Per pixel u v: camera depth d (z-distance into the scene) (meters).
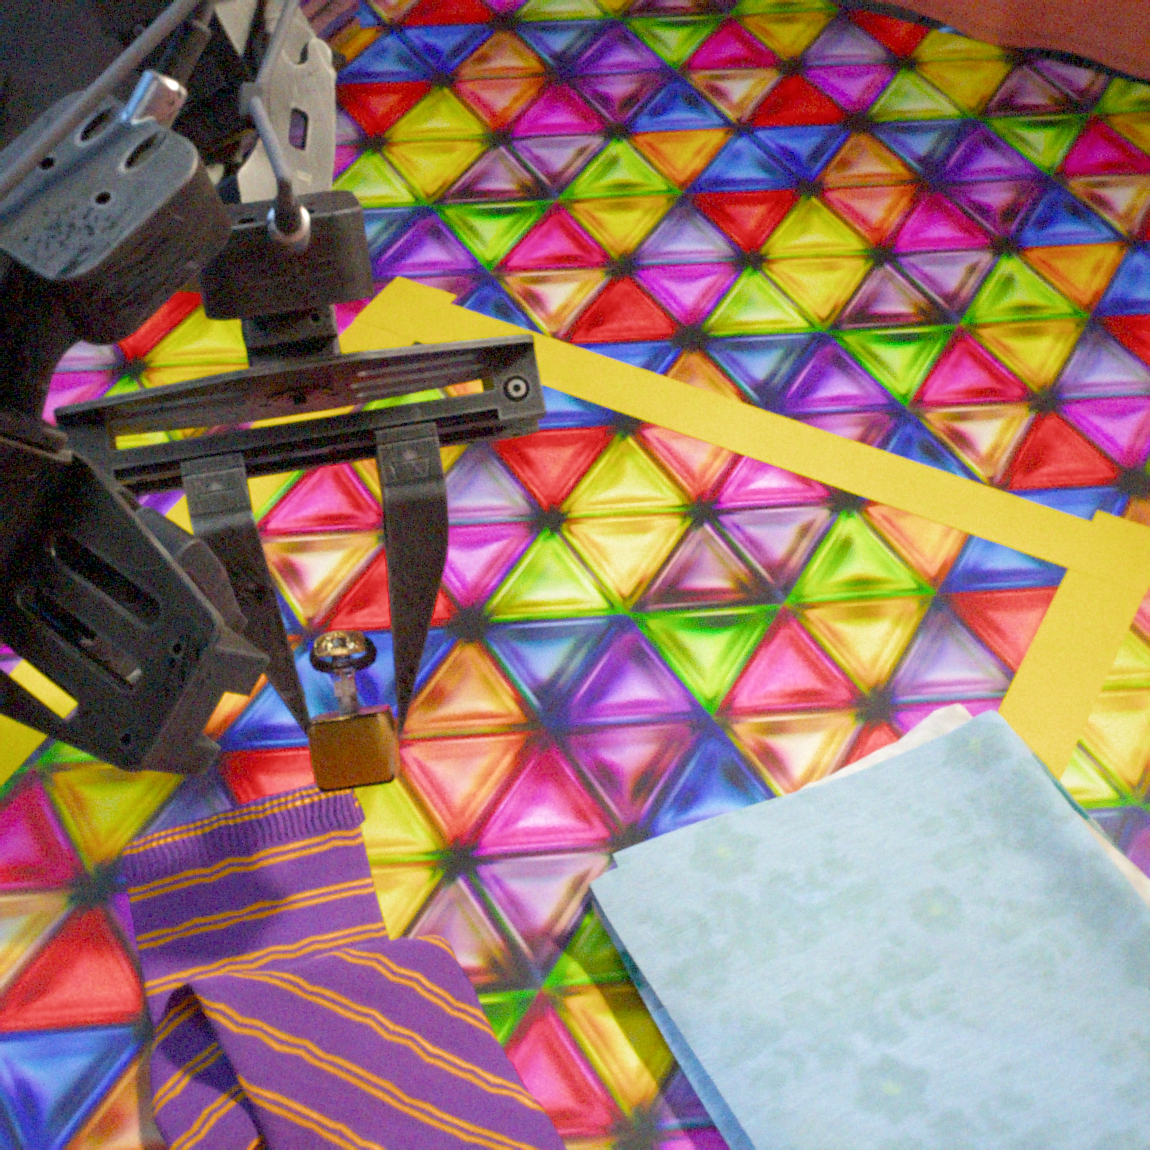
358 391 0.693
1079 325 0.941
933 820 0.711
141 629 0.496
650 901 0.686
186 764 0.503
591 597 0.810
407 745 0.754
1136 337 0.936
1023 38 1.110
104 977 0.680
